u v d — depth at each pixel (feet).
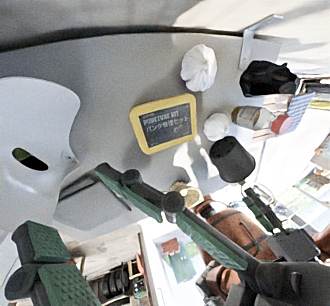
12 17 0.220
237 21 0.423
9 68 0.309
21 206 0.365
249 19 0.409
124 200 0.925
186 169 0.971
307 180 13.815
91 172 0.675
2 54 0.284
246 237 1.528
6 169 0.323
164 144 0.650
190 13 0.357
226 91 0.667
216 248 0.173
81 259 5.649
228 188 7.076
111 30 0.389
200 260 15.706
